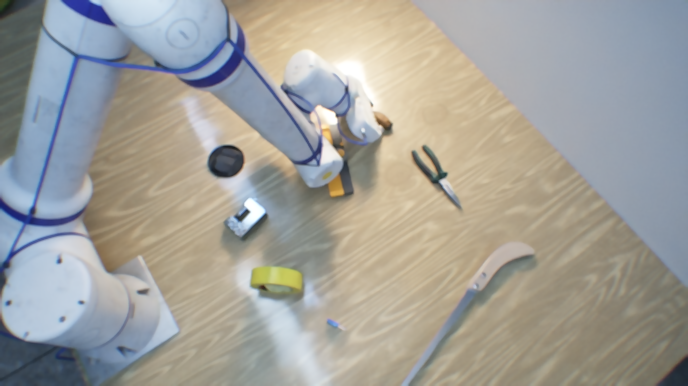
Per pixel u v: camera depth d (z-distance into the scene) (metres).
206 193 1.163
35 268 0.779
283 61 1.331
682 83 0.841
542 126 1.238
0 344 1.744
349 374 1.003
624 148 1.040
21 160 0.732
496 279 1.094
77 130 0.698
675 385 1.745
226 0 1.420
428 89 1.305
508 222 1.152
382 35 1.379
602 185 1.163
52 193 0.777
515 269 1.104
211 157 1.201
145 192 1.160
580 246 1.131
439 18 1.366
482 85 1.315
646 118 0.949
